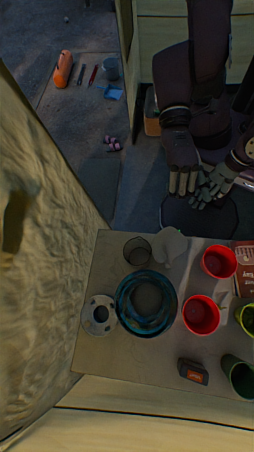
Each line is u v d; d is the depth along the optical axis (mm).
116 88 2358
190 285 634
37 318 543
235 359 494
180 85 326
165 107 349
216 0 278
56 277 621
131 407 698
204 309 597
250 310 587
